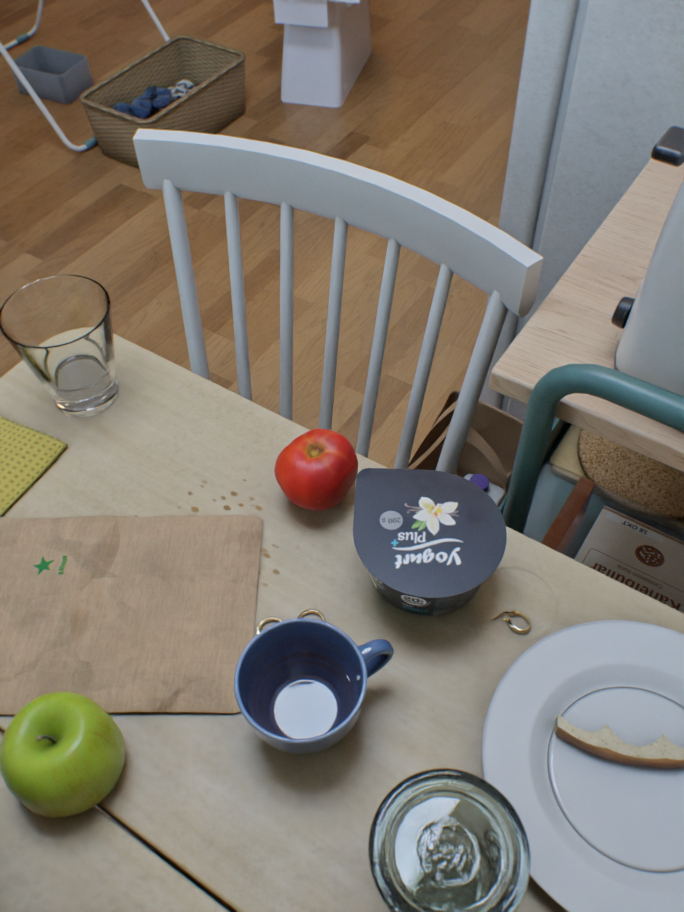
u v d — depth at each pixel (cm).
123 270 200.6
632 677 55.1
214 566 61.7
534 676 54.6
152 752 53.8
